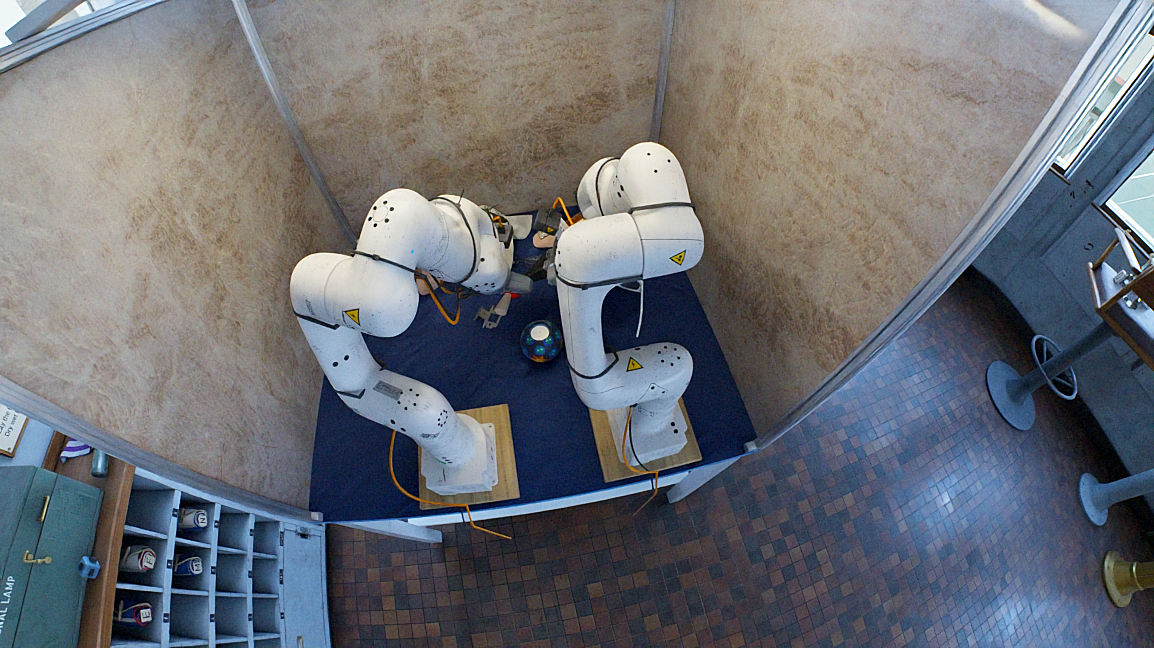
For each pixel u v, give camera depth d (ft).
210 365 1.520
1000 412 4.699
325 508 2.120
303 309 1.229
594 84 2.804
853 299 1.419
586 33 2.437
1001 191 0.654
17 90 0.426
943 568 3.486
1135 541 2.688
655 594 3.786
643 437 2.169
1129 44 0.244
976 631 2.842
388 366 2.767
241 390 1.739
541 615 3.662
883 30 0.893
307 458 2.255
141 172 1.070
